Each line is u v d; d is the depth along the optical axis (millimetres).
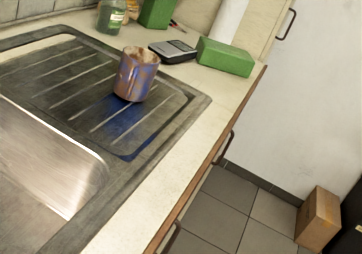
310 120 1909
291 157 2042
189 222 1749
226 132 742
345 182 1967
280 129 2000
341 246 1714
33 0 857
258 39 1244
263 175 2162
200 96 837
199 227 1743
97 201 461
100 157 537
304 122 1927
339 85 1769
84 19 1018
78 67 764
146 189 518
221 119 783
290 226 1980
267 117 2002
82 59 801
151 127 667
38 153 583
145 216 473
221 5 1134
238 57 1016
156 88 807
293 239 1893
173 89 833
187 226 1721
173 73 901
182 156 618
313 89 1834
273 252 1758
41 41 801
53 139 559
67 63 756
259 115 2016
